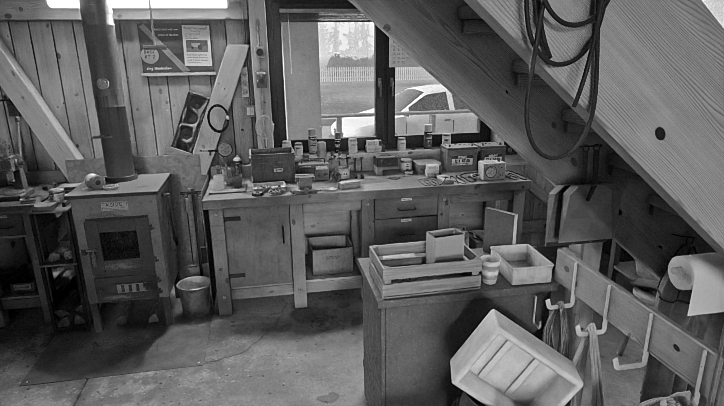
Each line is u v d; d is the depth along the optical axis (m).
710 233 1.150
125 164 3.435
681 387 2.208
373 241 3.702
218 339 3.350
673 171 1.083
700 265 1.431
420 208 3.700
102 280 3.324
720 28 1.008
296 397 2.785
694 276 1.422
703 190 1.111
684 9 0.983
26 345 3.308
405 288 2.191
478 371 1.920
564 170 1.970
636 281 2.951
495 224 2.592
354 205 3.609
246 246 3.540
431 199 3.696
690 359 1.567
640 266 3.547
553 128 1.911
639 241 2.129
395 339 2.259
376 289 2.274
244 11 3.642
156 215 3.287
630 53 0.988
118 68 3.305
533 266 2.284
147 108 3.833
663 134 1.053
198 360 3.121
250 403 2.742
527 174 4.586
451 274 2.338
